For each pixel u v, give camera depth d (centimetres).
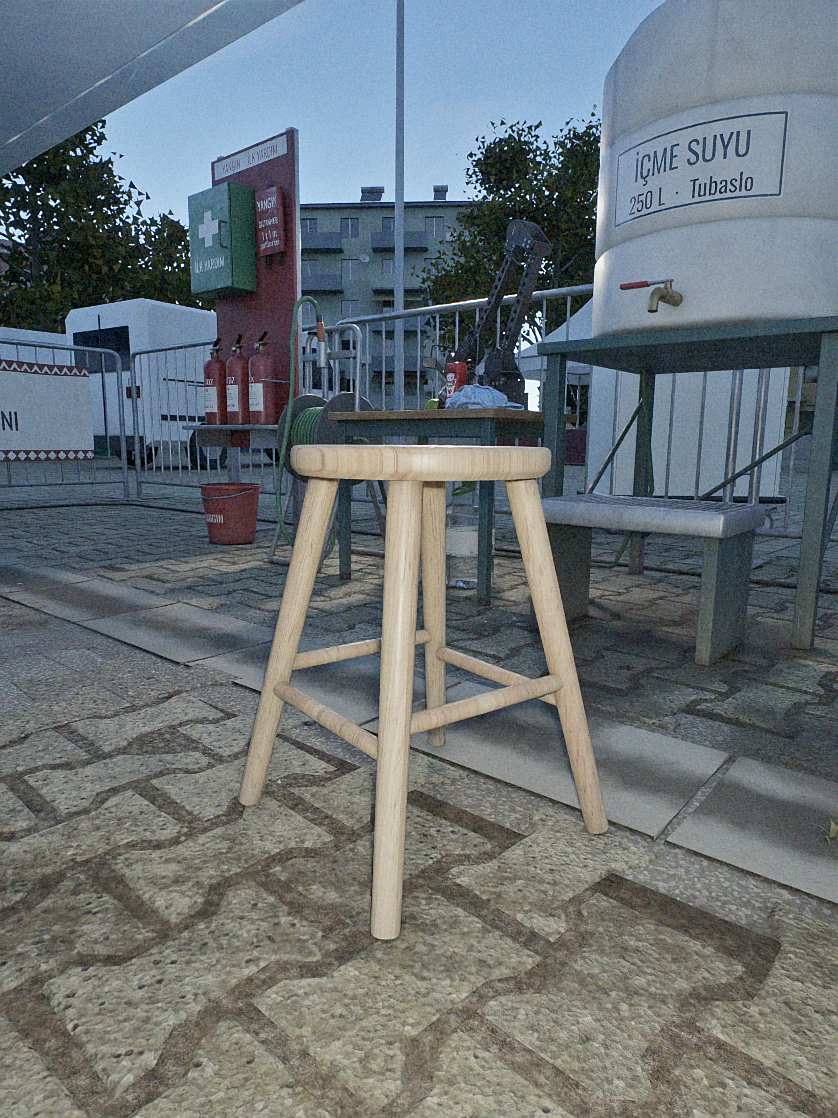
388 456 65.9
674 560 279.4
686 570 247.9
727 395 340.8
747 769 100.5
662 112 163.4
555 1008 57.5
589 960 62.8
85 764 99.9
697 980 60.6
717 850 80.2
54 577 234.8
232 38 29.4
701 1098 49.5
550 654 80.4
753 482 256.1
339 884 73.3
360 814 87.0
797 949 64.3
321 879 74.1
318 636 165.8
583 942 65.2
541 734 112.4
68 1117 47.7
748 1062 52.7
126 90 33.9
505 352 220.6
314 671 142.1
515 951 63.6
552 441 192.3
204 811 87.3
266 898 70.7
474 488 221.1
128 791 91.9
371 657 150.2
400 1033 54.7
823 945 64.9
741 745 109.3
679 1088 50.5
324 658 89.0
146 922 67.5
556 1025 55.8
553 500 165.4
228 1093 49.6
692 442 344.5
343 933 66.1
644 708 122.5
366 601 202.3
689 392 340.5
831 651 157.6
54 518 403.9
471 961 62.4
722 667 145.5
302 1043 53.9
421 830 83.5
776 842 82.4
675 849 81.1
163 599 202.9
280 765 100.0
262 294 307.9
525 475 70.9
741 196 156.1
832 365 148.3
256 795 88.8
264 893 71.5
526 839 81.9
